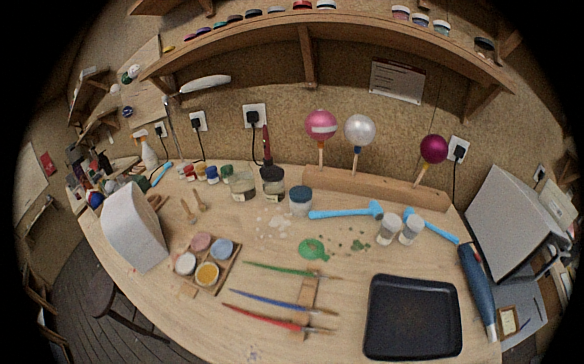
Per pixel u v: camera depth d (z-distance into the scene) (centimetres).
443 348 14.5
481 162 34.0
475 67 12.3
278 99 43.5
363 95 36.9
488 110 22.4
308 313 22.0
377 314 21.7
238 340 19.2
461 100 25.9
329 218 38.5
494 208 28.7
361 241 33.4
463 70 17.4
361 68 31.7
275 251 31.8
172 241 32.5
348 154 50.7
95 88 36.6
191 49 23.1
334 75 35.1
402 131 40.1
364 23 15.8
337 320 21.9
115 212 18.7
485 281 17.3
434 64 23.0
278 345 19.1
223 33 20.6
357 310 22.9
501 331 12.7
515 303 16.0
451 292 21.2
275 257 30.8
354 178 43.2
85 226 33.1
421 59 23.8
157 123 55.8
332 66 33.4
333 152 51.7
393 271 27.6
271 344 19.2
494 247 26.7
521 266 14.6
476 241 37.0
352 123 31.8
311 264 27.6
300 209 36.8
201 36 20.7
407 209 36.7
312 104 42.6
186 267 26.3
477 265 20.4
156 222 33.3
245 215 39.2
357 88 36.0
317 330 19.1
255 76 39.2
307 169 46.5
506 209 23.4
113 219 18.1
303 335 19.5
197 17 23.1
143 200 29.7
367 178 43.5
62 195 74.0
